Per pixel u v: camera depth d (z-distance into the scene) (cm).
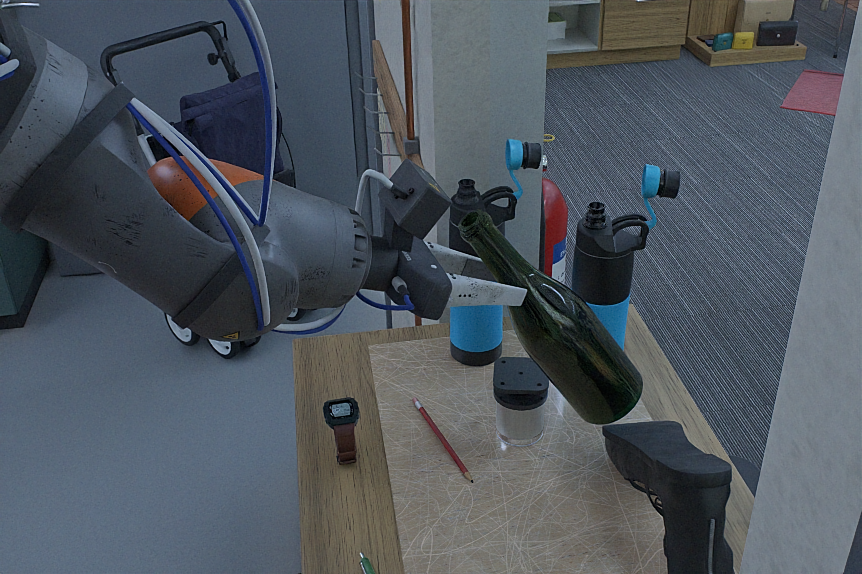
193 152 72.3
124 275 72.6
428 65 123.2
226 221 71.1
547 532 103.2
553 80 526.5
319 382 128.1
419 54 131.4
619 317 116.8
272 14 312.0
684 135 453.0
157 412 281.4
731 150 436.1
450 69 120.1
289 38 316.8
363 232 84.8
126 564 230.5
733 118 470.0
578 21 568.8
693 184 406.0
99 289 344.1
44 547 236.1
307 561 100.8
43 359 306.8
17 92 63.6
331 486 110.6
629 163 426.8
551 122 472.4
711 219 377.6
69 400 287.6
